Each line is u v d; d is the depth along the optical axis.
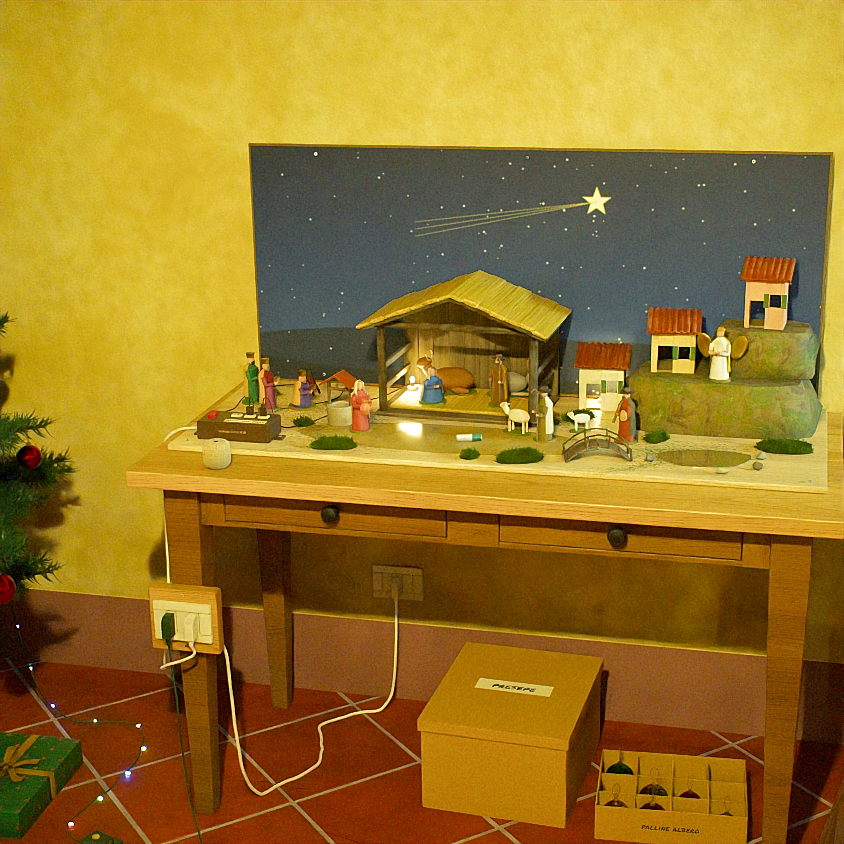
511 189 3.128
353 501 2.758
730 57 2.979
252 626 3.624
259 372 3.187
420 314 3.235
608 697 3.453
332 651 3.591
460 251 3.193
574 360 3.204
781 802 2.796
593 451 2.881
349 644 3.575
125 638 3.721
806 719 3.352
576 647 3.435
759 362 2.966
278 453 2.911
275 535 3.403
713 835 2.967
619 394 3.111
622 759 3.196
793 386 2.923
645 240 3.093
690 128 3.038
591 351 3.131
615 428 3.013
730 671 3.362
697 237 3.065
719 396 2.942
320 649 3.598
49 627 3.766
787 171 2.985
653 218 3.076
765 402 2.918
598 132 3.084
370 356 3.312
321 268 3.280
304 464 2.873
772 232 3.027
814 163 2.968
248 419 2.982
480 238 3.175
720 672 3.368
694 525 2.614
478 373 3.236
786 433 2.925
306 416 3.078
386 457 2.867
